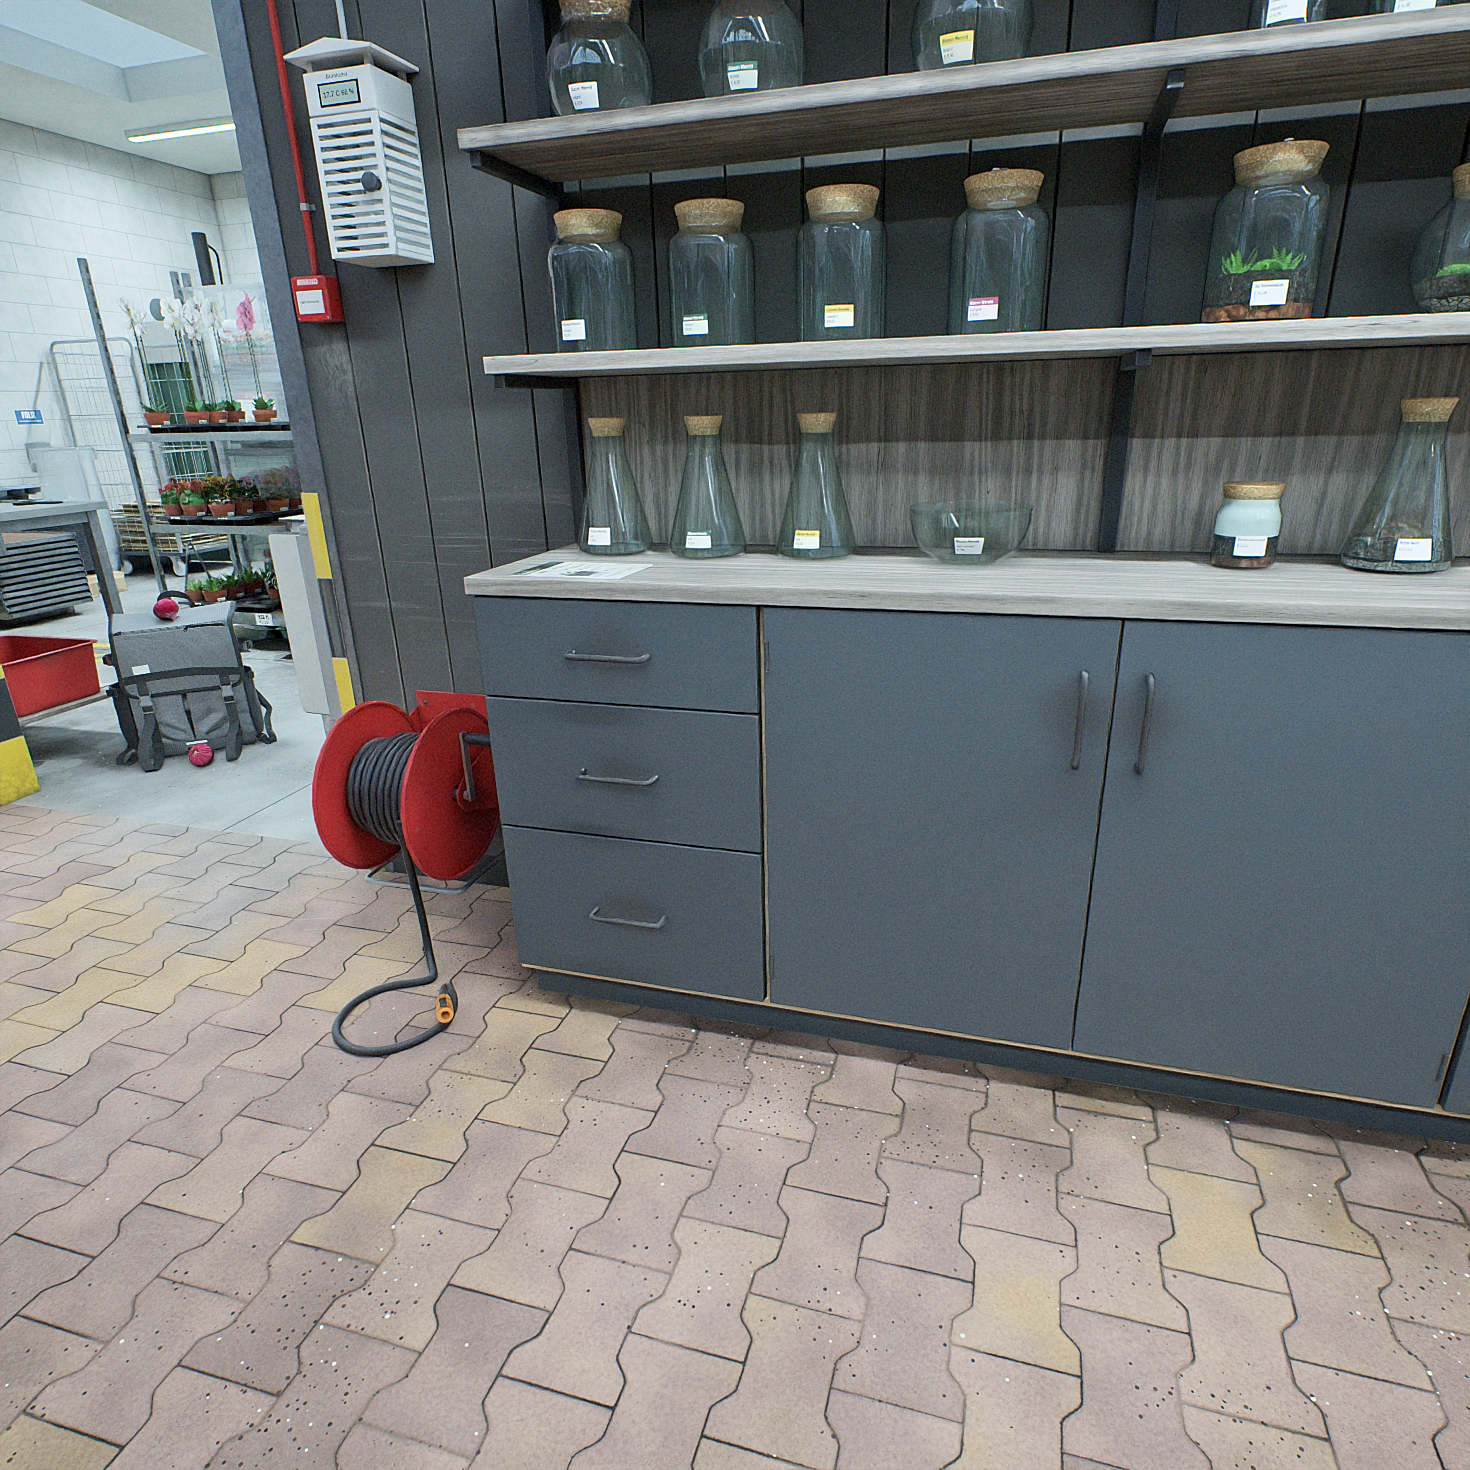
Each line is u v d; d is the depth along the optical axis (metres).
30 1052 1.829
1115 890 1.464
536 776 1.710
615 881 1.741
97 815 2.925
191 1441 1.124
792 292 1.721
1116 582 1.414
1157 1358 1.191
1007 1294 1.281
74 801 3.038
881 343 1.418
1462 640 1.209
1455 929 1.336
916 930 1.592
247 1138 1.596
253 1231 1.413
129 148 7.293
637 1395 1.163
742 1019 1.855
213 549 7.491
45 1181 1.516
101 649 5.064
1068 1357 1.195
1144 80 1.259
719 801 1.616
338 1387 1.182
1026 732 1.418
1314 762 1.313
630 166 1.634
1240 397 1.557
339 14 1.765
